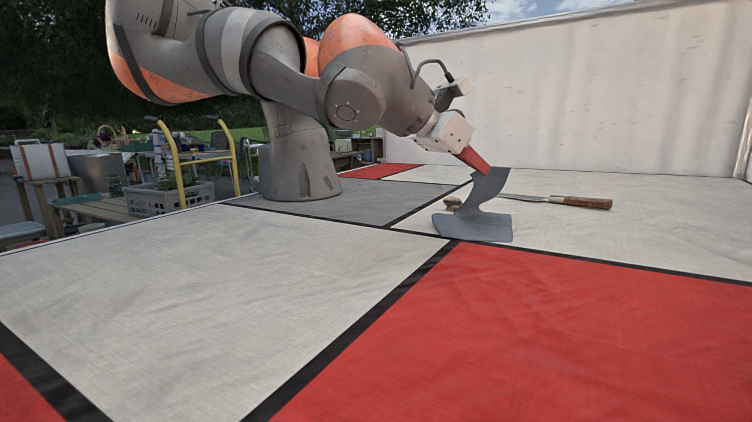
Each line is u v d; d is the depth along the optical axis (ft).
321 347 1.165
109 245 2.236
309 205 3.107
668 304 1.352
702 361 1.043
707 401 0.901
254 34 1.742
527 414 0.880
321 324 1.296
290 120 3.250
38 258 2.052
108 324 1.343
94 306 1.481
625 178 3.847
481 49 4.723
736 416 0.855
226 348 1.177
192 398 0.967
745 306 1.321
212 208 3.116
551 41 4.284
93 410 0.938
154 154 16.841
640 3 3.735
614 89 4.066
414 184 3.906
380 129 18.581
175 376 1.054
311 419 0.887
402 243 2.098
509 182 3.840
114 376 1.062
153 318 1.374
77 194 11.023
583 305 1.364
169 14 1.938
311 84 1.684
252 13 1.818
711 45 3.574
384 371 1.046
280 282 1.644
